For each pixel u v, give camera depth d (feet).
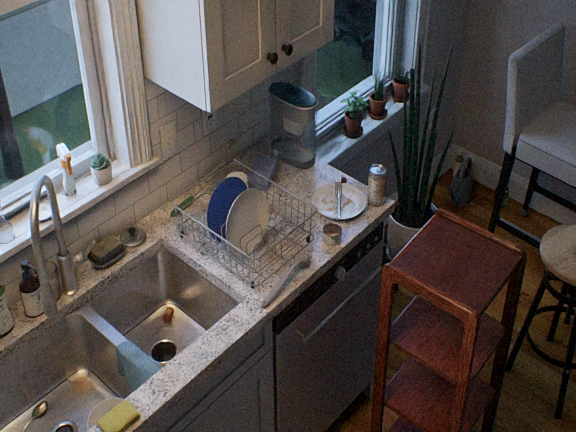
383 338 8.935
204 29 7.206
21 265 7.507
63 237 7.728
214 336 7.573
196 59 7.465
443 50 13.385
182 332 8.759
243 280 8.171
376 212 9.029
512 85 11.606
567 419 10.669
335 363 9.607
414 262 8.516
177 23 7.452
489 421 10.018
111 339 7.732
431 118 13.890
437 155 14.656
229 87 7.746
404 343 8.962
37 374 7.919
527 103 11.876
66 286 7.980
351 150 12.030
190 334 8.734
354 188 9.279
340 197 9.214
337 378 9.803
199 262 8.388
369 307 9.815
